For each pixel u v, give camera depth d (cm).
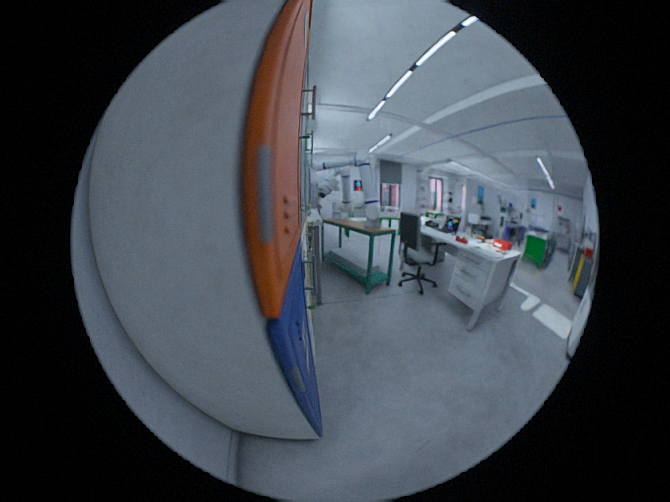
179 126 6.9
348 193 235.2
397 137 464.1
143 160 6.5
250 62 6.4
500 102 109.8
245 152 9.8
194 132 7.6
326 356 101.0
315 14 46.7
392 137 483.1
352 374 84.8
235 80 6.9
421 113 282.5
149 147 6.4
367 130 446.3
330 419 51.9
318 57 135.6
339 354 103.0
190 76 5.1
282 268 16.8
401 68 144.3
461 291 117.9
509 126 159.5
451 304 147.4
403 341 110.4
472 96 142.0
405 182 864.0
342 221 238.8
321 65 156.4
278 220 16.4
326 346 110.9
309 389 27.9
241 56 5.9
